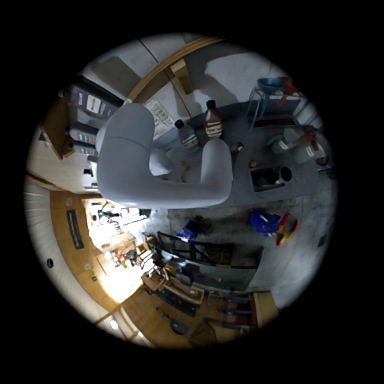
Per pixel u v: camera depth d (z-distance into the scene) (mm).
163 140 498
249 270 400
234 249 934
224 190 121
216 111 181
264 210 684
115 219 4436
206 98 190
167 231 1752
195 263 782
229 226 1026
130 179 64
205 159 145
